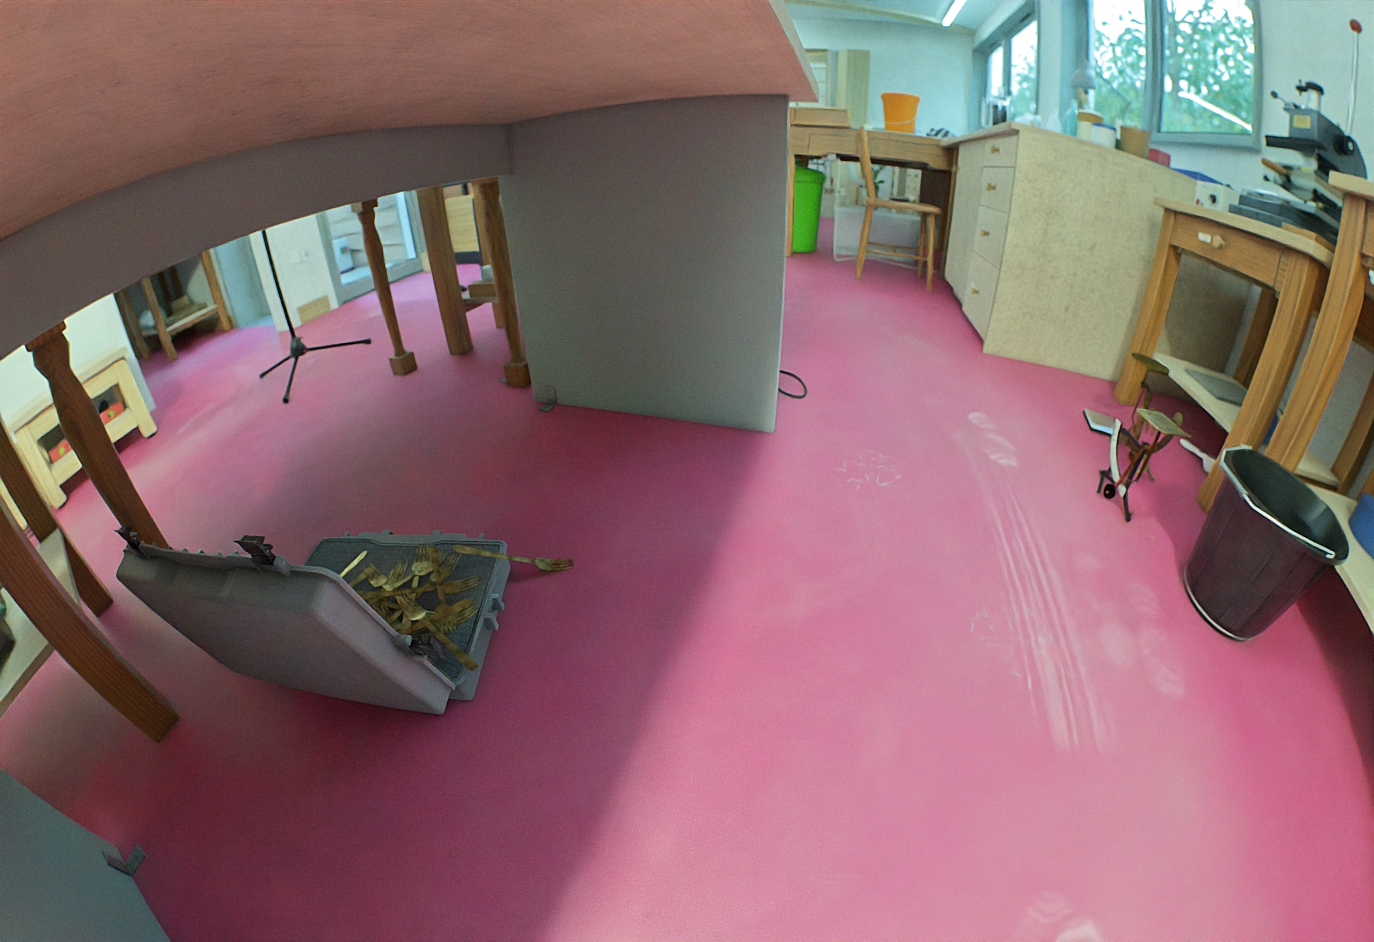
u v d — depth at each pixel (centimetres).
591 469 101.3
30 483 41.9
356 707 54.5
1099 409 118.2
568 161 89.0
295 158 47.5
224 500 95.9
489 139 83.9
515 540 83.7
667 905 36.6
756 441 107.9
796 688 58.0
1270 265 48.0
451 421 122.8
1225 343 105.4
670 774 49.3
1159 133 139.1
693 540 82.5
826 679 58.7
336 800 42.8
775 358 100.0
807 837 41.8
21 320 18.0
